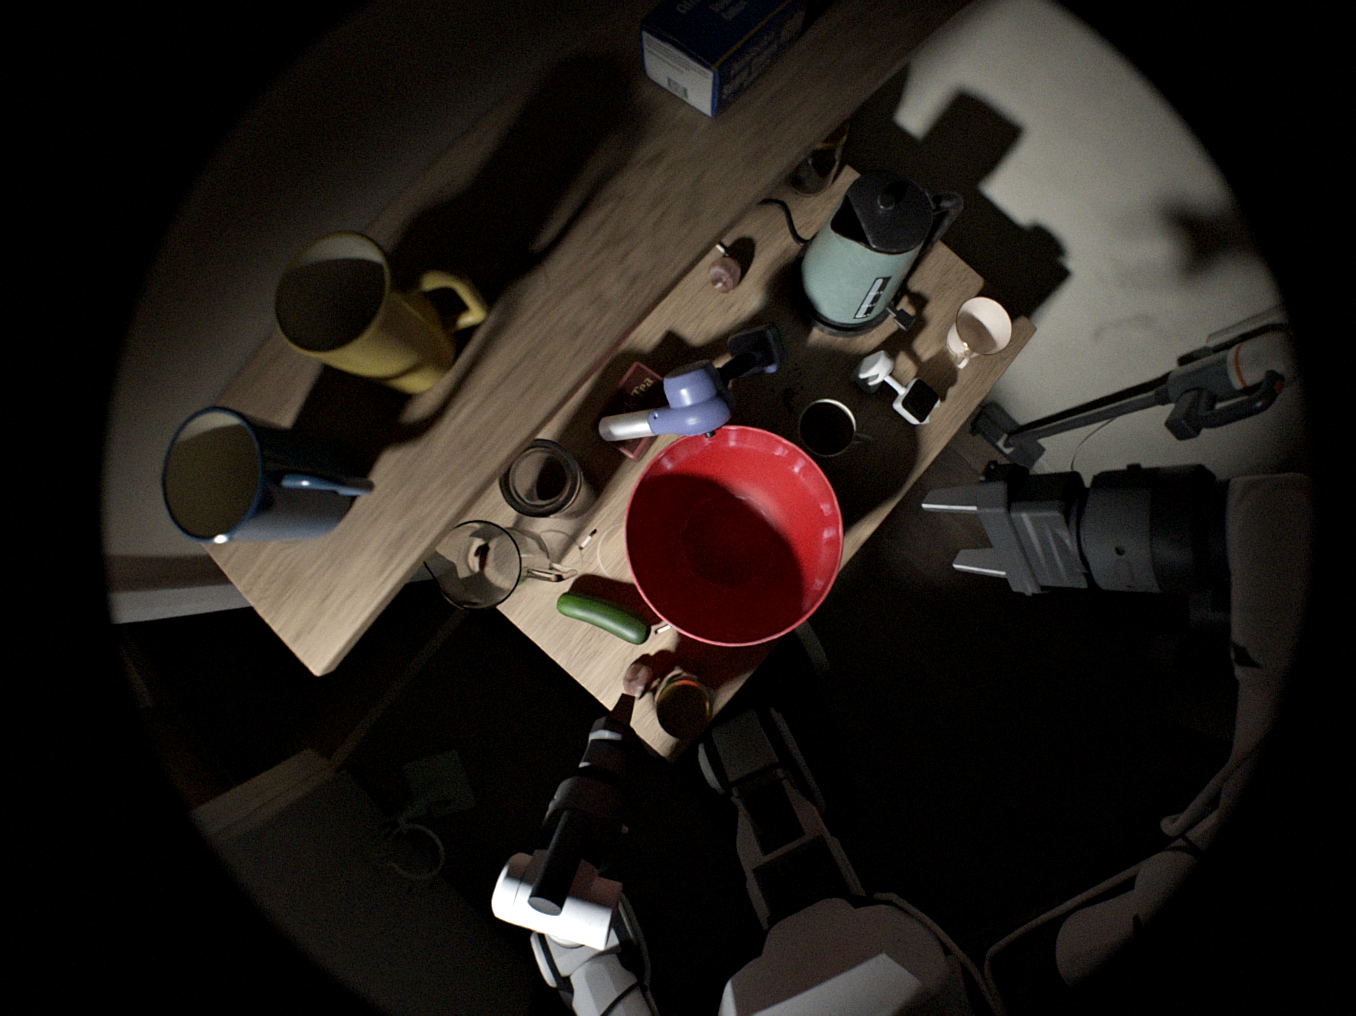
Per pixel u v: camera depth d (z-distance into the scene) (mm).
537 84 398
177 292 284
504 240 387
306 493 316
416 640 1651
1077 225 955
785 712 1507
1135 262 918
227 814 1143
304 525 329
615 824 564
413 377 347
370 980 1075
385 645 1647
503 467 385
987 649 1708
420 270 384
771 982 520
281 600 363
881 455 844
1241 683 283
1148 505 312
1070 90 746
